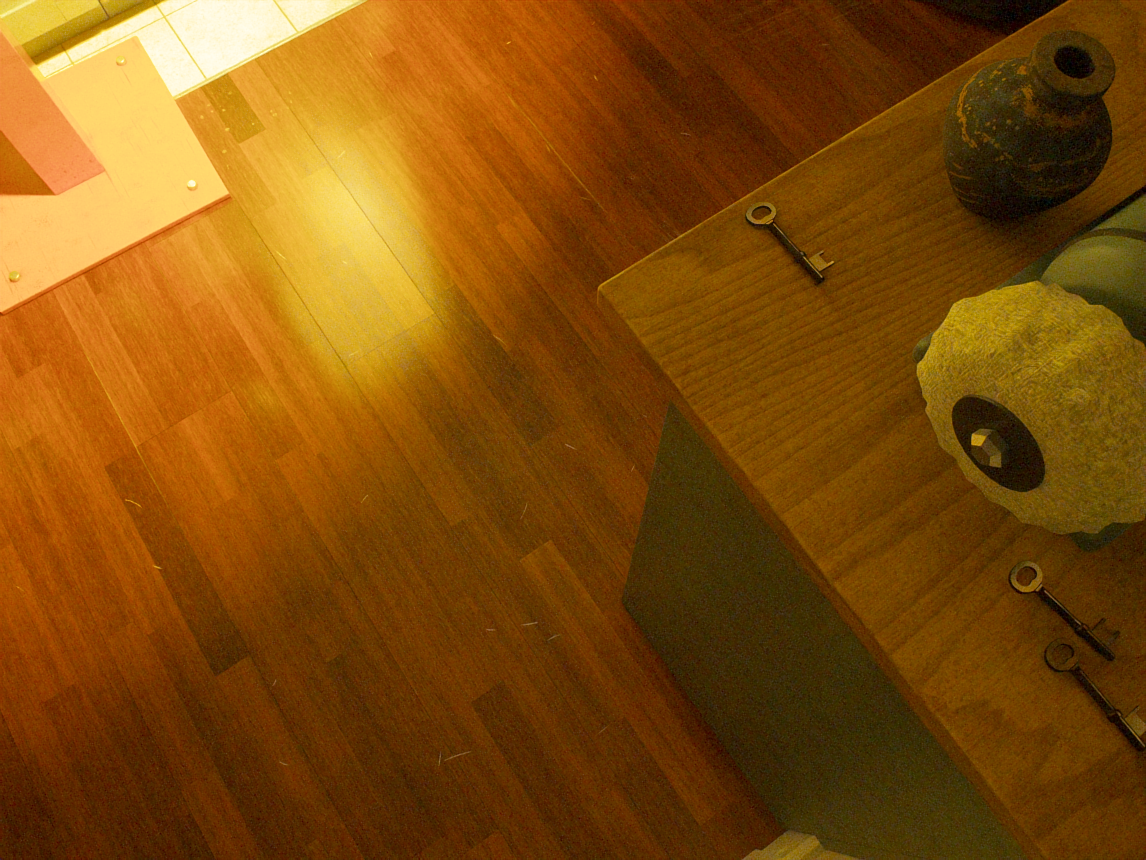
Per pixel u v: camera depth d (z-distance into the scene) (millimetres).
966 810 639
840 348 646
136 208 1712
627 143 1768
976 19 1871
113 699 1418
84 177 1727
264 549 1499
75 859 1338
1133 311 466
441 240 1697
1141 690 564
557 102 1803
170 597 1473
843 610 596
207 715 1409
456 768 1381
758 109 1794
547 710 1409
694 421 643
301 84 1825
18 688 1424
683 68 1830
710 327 652
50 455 1558
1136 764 549
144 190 1726
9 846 1344
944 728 559
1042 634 576
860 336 649
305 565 1489
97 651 1443
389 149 1768
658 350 646
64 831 1351
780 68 1829
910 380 637
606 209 1717
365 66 1839
